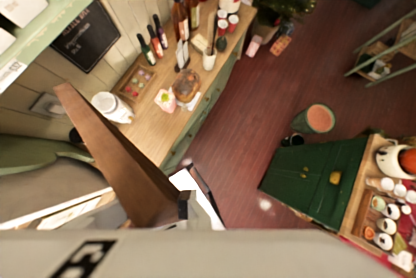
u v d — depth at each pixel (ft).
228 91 5.179
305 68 5.628
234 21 2.171
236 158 4.747
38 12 0.687
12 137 1.189
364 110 5.483
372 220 1.835
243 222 4.394
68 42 1.226
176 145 2.437
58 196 1.107
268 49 5.657
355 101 5.526
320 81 5.570
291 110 5.237
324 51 5.856
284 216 4.523
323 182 2.495
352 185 2.047
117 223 0.251
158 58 2.080
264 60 5.547
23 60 0.687
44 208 0.948
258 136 4.950
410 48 4.247
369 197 1.850
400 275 2.154
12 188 0.957
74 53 1.308
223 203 4.451
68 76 1.380
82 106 0.378
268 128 5.034
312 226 4.534
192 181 1.934
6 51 0.646
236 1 2.060
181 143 2.929
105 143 0.276
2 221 0.748
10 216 0.791
